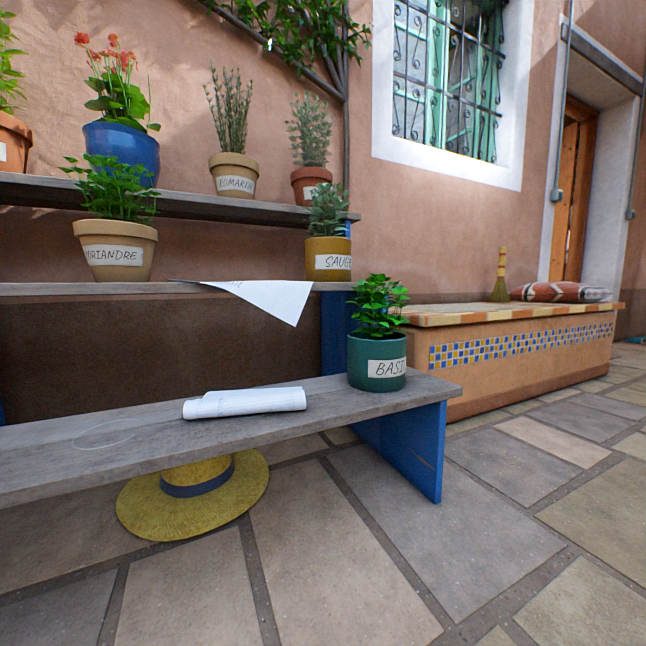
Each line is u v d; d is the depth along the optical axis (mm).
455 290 1576
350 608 455
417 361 956
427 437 680
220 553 553
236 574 512
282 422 482
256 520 633
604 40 1918
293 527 613
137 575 509
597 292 1464
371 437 910
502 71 1651
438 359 978
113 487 741
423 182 1386
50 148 794
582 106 2301
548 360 1302
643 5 2095
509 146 1649
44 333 840
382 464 830
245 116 884
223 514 638
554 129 1790
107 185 558
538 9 1595
